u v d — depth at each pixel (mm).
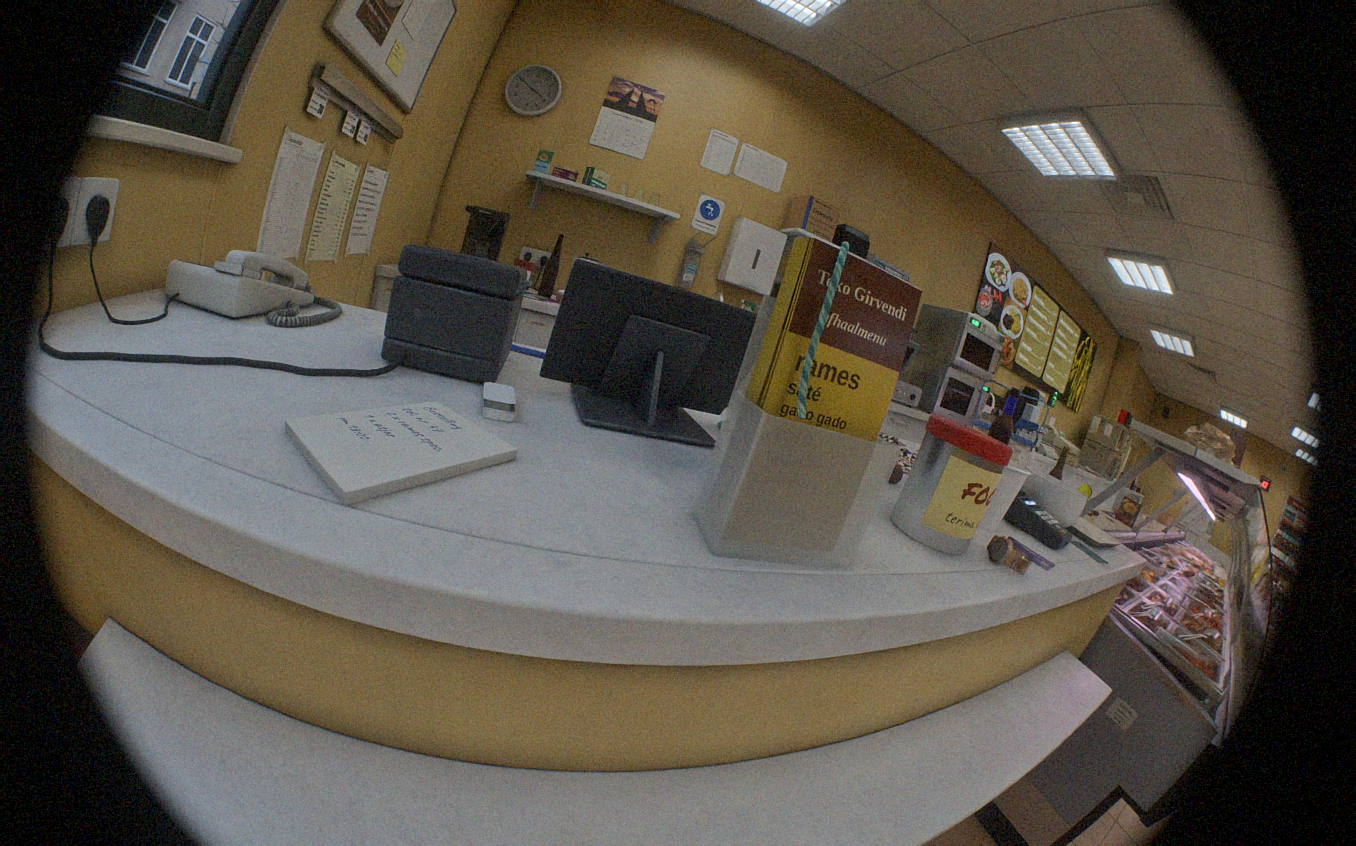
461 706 240
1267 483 2262
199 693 163
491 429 378
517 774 264
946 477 395
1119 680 556
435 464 269
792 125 2306
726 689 290
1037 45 1076
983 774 315
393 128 1097
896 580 318
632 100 2066
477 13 1324
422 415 333
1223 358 2155
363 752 220
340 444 243
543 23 1801
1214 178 815
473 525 238
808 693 321
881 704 370
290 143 641
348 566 167
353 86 749
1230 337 1776
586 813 248
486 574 203
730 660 239
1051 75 1200
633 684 265
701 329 520
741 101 2199
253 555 151
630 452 432
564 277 2283
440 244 2061
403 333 442
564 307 475
